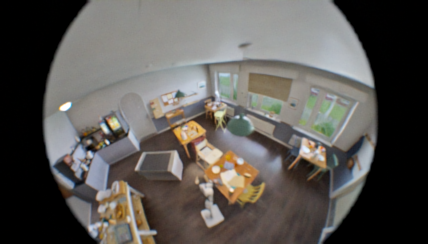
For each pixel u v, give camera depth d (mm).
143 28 177
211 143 3245
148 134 3569
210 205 890
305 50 376
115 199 901
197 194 1791
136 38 222
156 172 1654
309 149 1605
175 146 3206
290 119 2315
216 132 3748
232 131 893
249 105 3604
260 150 2733
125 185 1211
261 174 2042
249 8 140
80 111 1428
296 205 1104
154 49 438
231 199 1157
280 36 289
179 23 212
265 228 942
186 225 1171
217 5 138
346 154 917
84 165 1078
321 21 76
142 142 3410
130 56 402
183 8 138
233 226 1121
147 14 121
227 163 1751
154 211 1343
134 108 2853
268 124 2960
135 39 226
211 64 4150
